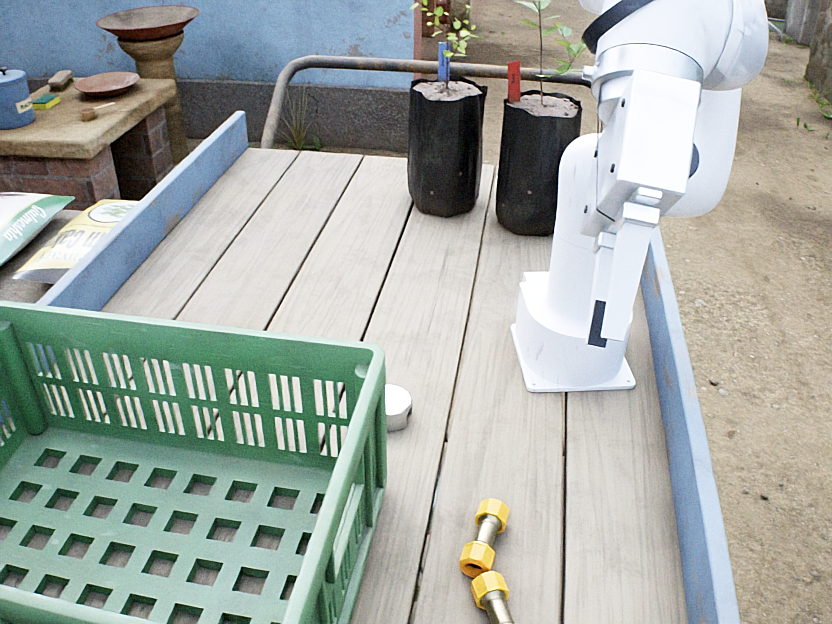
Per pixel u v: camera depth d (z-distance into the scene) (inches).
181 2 124.85
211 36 127.62
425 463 29.65
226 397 27.24
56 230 69.10
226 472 28.46
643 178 16.77
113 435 29.67
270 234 45.29
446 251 43.72
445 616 23.89
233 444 28.63
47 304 33.58
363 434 22.08
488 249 44.02
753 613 56.46
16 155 82.46
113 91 91.03
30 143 81.16
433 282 40.88
